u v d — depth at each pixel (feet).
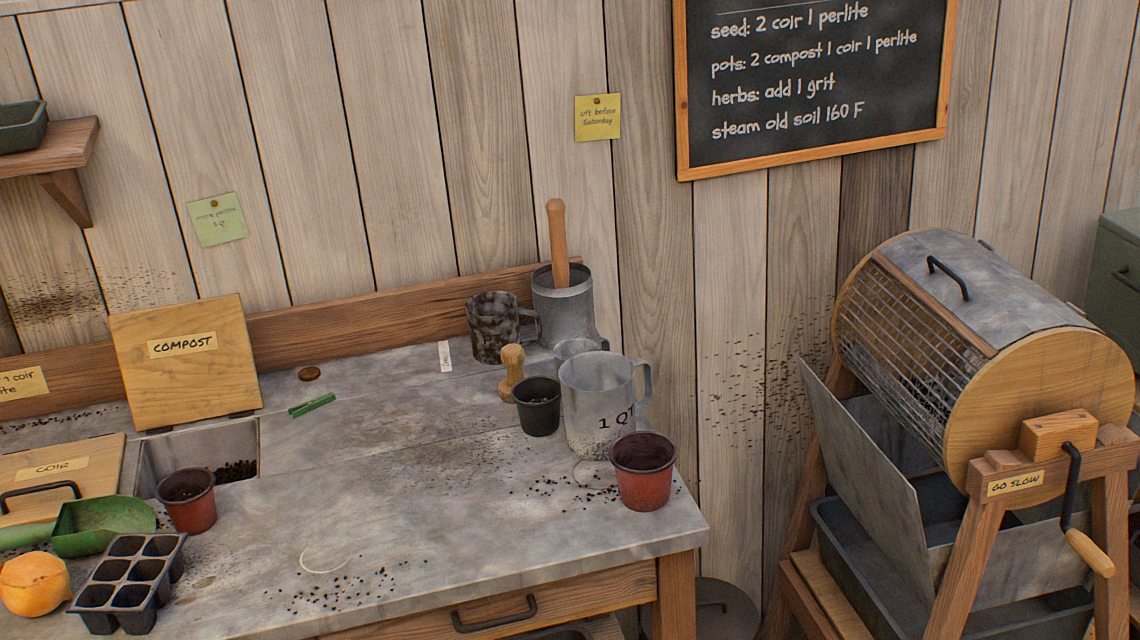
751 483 7.472
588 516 4.804
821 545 7.086
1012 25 6.365
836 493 7.706
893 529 6.054
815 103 6.242
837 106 6.285
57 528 4.747
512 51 5.720
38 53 5.174
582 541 4.666
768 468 7.448
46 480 5.254
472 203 6.050
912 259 6.038
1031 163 6.837
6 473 5.328
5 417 5.815
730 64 6.008
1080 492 6.185
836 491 6.994
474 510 4.896
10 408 5.799
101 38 5.211
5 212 5.466
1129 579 7.343
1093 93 6.713
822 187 6.548
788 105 6.206
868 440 5.822
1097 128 6.838
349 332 6.079
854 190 6.612
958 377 6.651
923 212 6.806
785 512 7.670
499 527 4.783
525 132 5.943
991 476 5.286
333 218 5.895
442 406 5.641
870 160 6.544
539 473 5.095
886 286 6.381
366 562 4.649
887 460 5.635
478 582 4.512
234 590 4.559
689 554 4.882
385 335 6.141
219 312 5.559
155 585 4.371
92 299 5.772
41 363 5.729
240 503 5.062
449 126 5.820
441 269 6.186
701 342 6.844
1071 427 5.272
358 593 4.481
